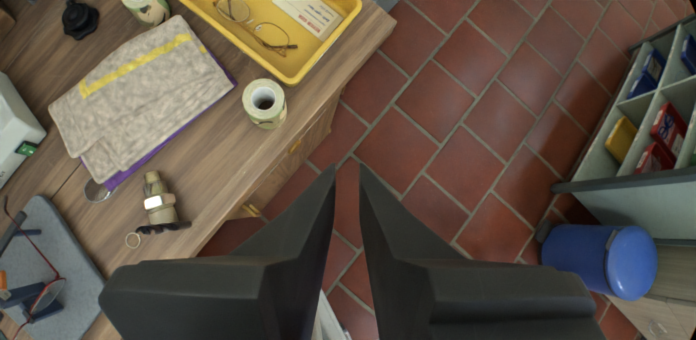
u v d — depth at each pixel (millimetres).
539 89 1406
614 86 1467
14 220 320
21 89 404
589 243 1069
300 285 78
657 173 878
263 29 452
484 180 1324
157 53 402
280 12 458
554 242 1237
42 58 413
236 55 447
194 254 427
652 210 984
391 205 95
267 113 391
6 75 392
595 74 1459
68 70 416
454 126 1335
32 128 368
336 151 1264
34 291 340
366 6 479
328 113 824
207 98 418
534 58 1421
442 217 1285
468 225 1294
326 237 107
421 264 59
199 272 51
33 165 396
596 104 1439
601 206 1183
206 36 445
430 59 1358
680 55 1148
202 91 411
